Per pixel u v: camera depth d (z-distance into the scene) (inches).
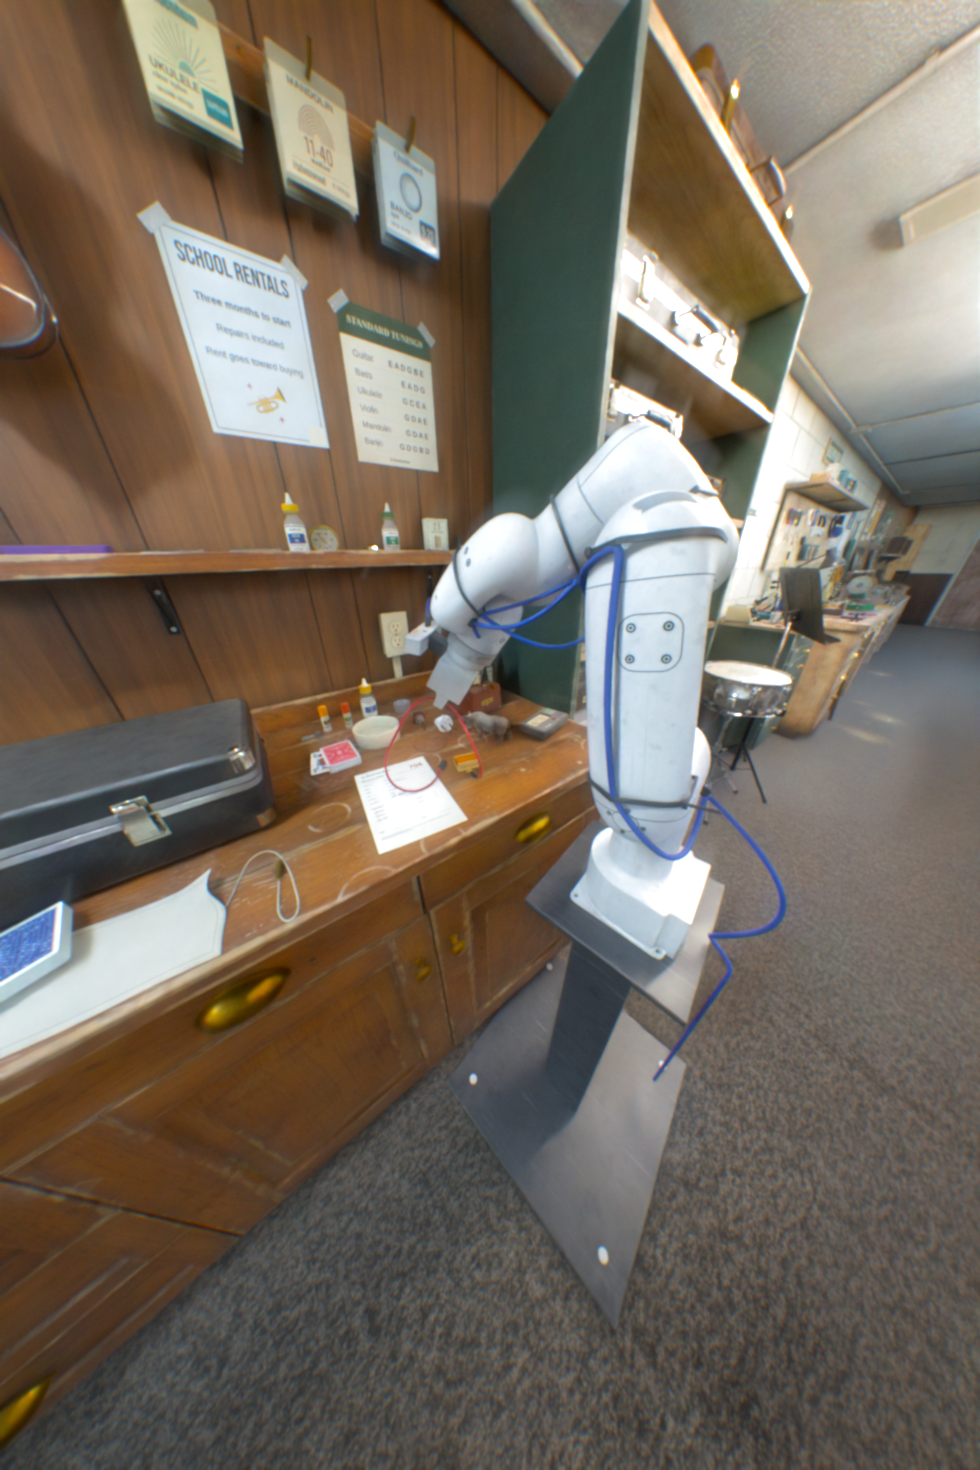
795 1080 31.28
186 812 16.06
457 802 21.15
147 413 19.53
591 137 18.71
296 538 23.36
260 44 16.84
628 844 14.85
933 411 76.39
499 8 20.26
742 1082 31.35
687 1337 20.41
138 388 18.97
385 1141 28.52
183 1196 17.24
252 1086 17.33
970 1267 22.09
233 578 25.06
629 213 25.28
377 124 19.02
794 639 69.99
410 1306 21.60
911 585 263.29
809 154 27.59
